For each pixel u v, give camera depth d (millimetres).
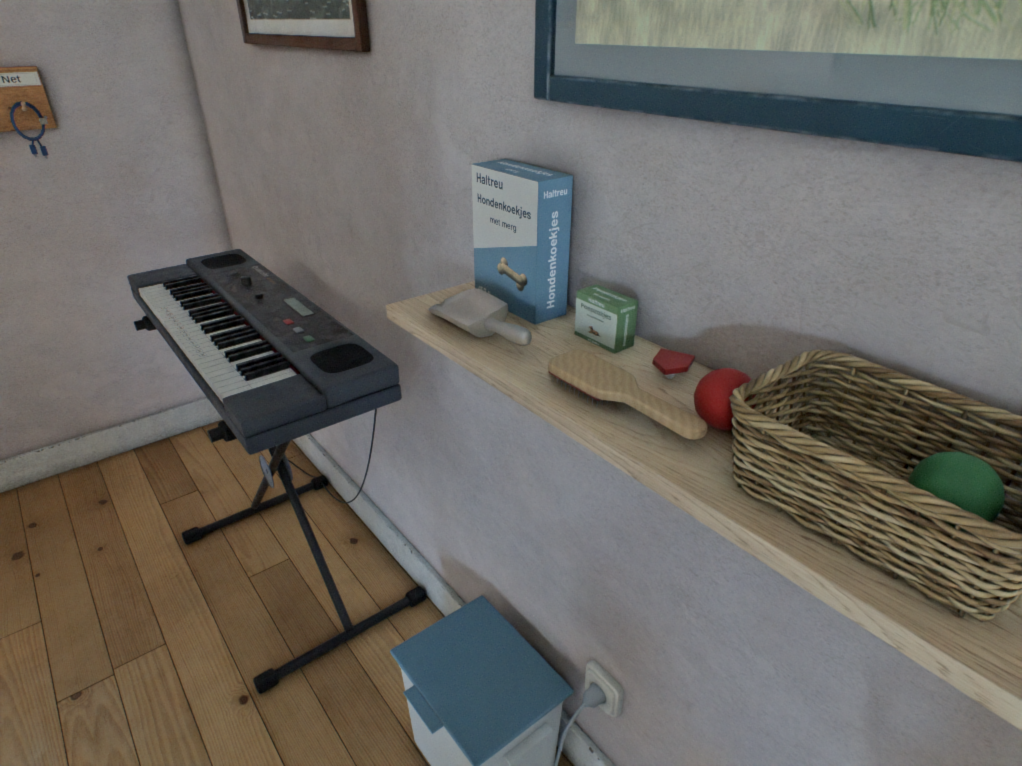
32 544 1921
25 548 1907
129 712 1455
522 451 1155
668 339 798
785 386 586
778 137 610
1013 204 484
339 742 1393
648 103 688
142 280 1631
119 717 1445
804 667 788
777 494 521
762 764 904
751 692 877
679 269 751
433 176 1107
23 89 1767
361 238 1414
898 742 714
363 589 1766
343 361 1214
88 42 1828
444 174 1078
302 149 1520
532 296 849
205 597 1744
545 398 698
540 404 695
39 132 1839
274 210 1811
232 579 1800
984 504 468
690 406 683
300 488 2103
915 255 548
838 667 747
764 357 697
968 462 481
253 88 1648
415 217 1199
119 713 1453
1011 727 609
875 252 573
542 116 852
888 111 511
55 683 1519
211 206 2201
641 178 754
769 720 866
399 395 1236
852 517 473
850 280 598
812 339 646
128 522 2004
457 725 1132
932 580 462
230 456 2305
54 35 1777
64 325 2068
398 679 1525
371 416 1707
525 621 1358
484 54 905
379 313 1462
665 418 615
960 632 431
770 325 679
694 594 907
